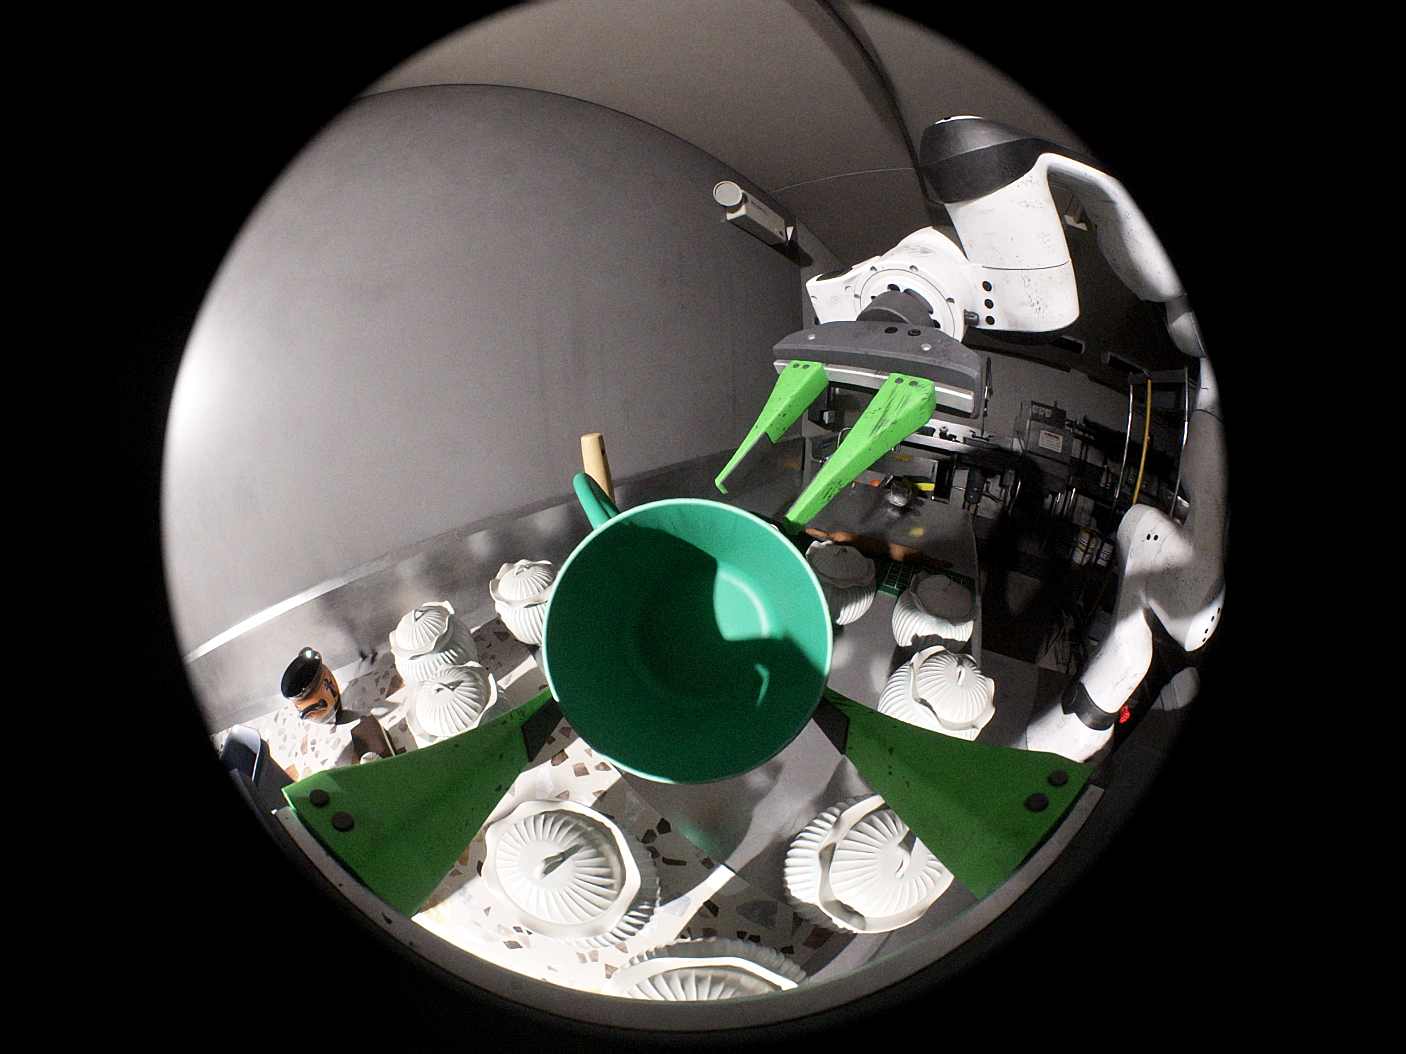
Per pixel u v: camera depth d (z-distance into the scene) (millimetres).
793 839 172
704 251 691
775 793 225
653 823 197
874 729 54
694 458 861
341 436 262
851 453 119
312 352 171
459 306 355
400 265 237
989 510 2799
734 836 183
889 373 133
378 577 336
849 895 66
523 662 390
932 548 654
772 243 854
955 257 123
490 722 56
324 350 190
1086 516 1667
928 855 69
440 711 181
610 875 93
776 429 165
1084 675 137
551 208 383
